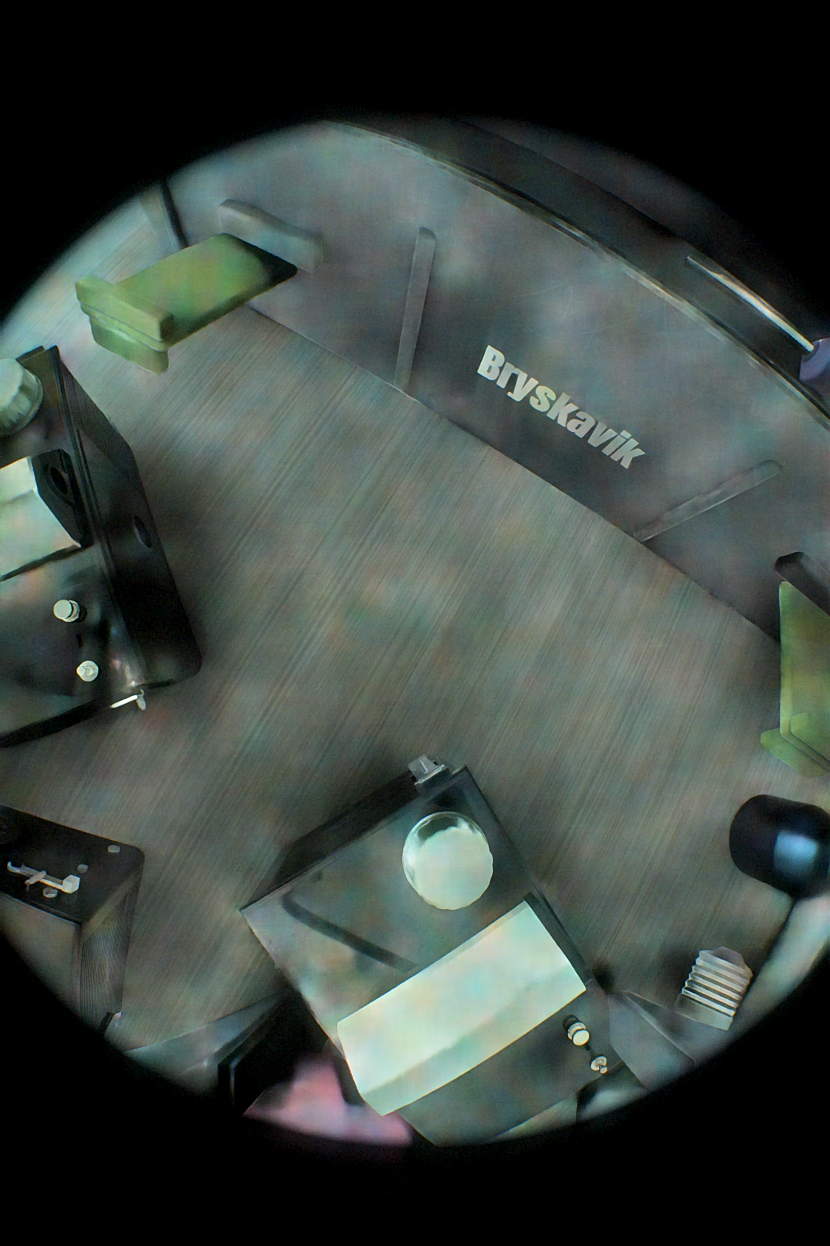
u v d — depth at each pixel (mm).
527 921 111
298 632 177
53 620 109
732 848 189
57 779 156
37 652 107
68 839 143
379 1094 90
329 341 182
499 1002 98
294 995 73
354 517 186
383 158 95
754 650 207
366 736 176
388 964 111
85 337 177
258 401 186
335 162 101
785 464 118
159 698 166
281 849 166
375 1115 122
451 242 112
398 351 167
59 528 104
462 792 119
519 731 185
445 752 179
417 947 112
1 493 94
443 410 187
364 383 194
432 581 187
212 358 185
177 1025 150
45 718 106
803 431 105
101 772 159
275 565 178
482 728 183
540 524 198
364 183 105
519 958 105
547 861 180
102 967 119
